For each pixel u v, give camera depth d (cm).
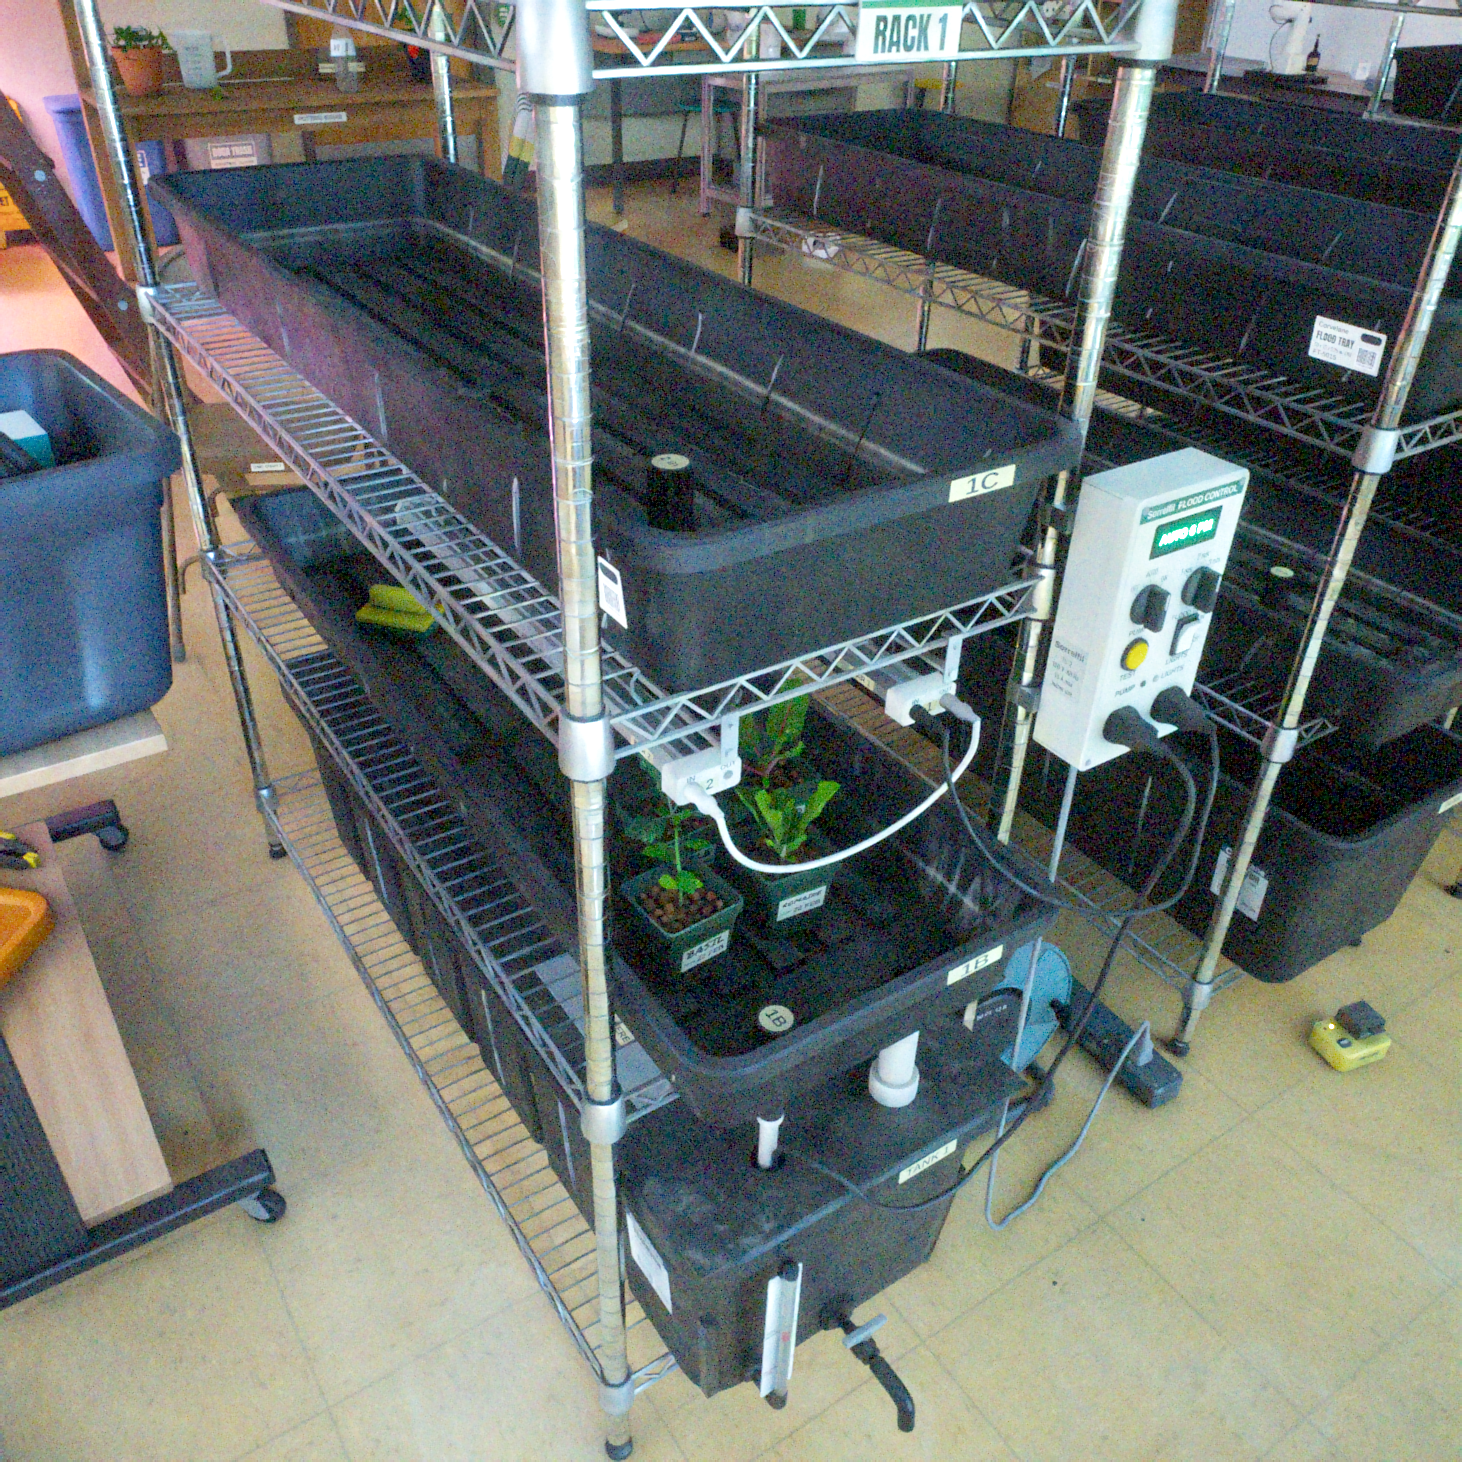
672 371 135.2
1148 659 104.7
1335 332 139.2
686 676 85.1
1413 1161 171.8
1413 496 209.7
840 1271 126.5
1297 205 174.3
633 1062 124.1
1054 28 89.0
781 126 213.4
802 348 116.9
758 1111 102.1
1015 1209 162.8
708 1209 111.1
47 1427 137.5
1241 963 179.4
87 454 122.7
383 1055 182.0
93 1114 158.1
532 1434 138.4
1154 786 181.5
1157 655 105.2
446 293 163.5
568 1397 141.8
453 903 123.9
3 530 100.0
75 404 122.0
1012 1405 142.5
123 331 298.7
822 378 115.2
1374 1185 168.4
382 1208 161.2
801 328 116.4
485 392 133.7
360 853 187.3
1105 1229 161.7
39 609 106.4
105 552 106.8
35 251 547.0
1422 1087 182.6
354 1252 155.9
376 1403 140.7
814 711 133.8
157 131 363.7
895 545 88.8
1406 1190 167.9
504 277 162.9
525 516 94.6
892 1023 106.5
